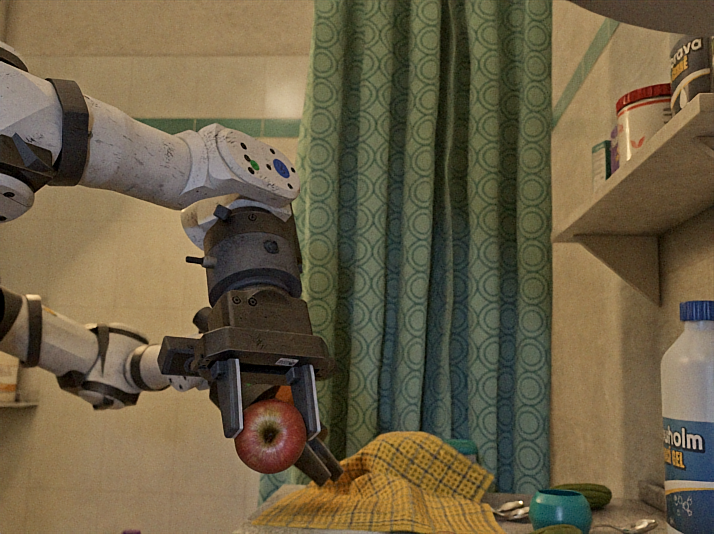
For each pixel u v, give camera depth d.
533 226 1.285
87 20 2.141
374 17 1.355
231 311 0.608
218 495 1.902
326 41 1.347
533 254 1.279
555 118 1.881
